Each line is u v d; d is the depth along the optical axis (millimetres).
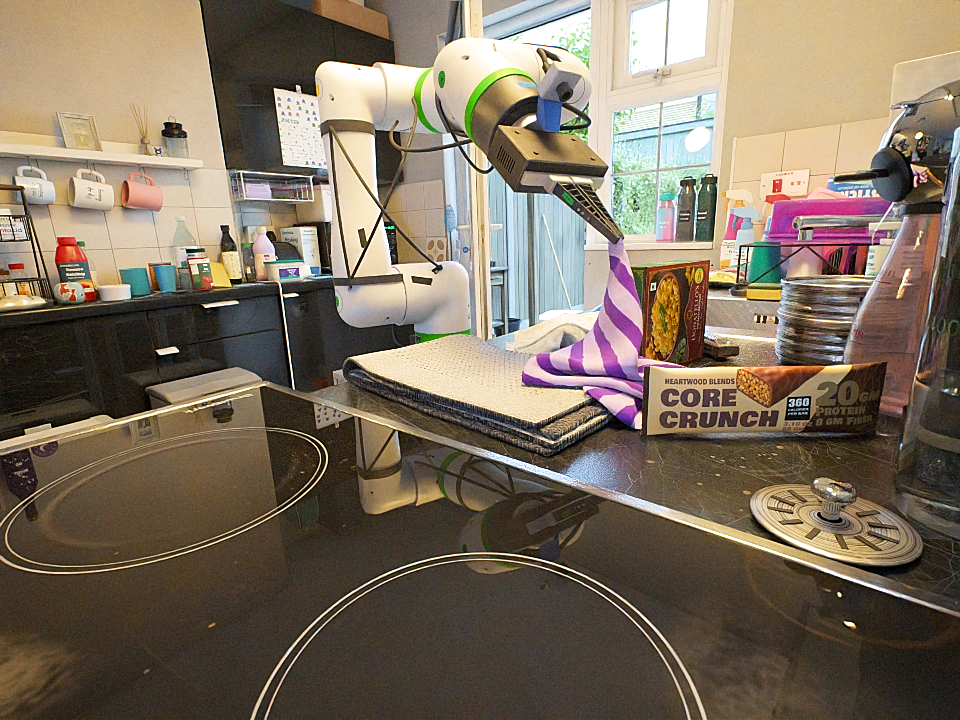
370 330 2458
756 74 1730
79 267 1615
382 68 971
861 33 1540
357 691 175
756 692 170
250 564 247
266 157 2270
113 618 215
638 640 192
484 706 168
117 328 1645
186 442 402
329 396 553
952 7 1410
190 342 1823
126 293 1653
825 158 1651
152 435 420
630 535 258
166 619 213
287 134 2324
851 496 269
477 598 218
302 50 2339
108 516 296
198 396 1619
